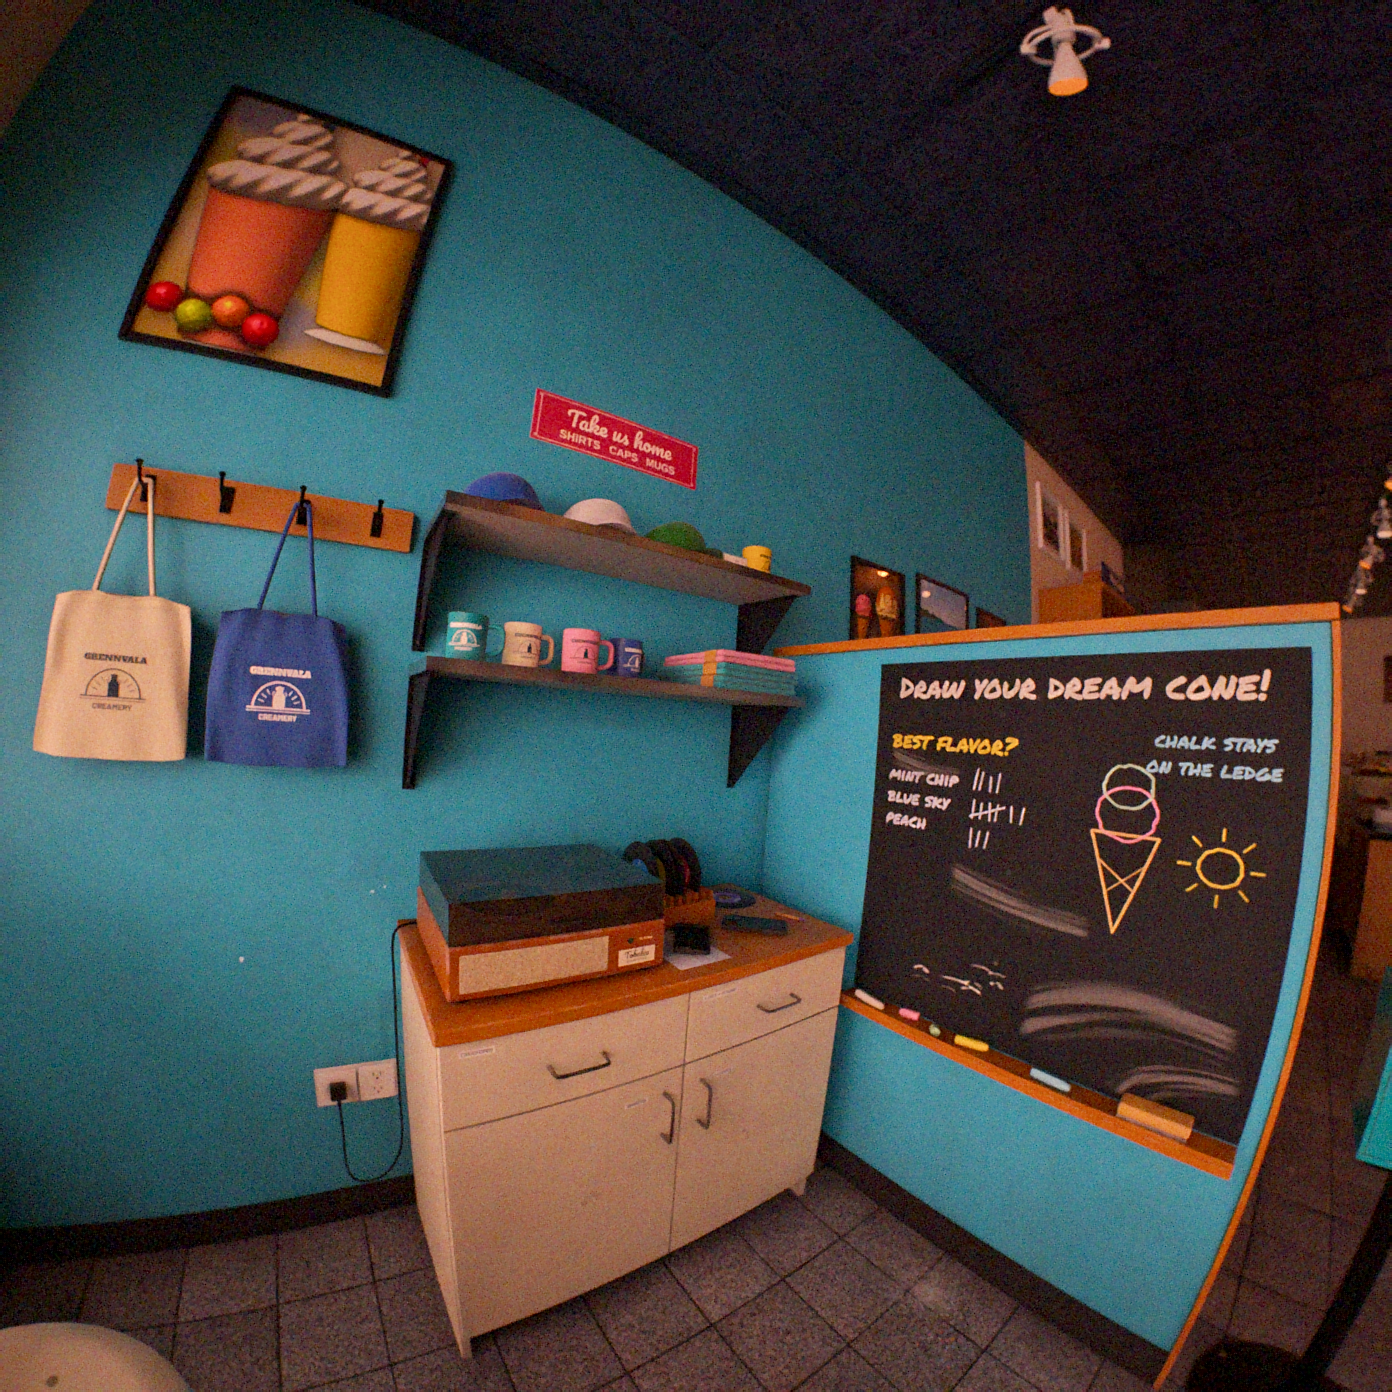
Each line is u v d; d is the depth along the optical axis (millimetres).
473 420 1159
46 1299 517
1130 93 939
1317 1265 677
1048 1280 792
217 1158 831
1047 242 1553
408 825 1104
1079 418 2604
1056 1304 758
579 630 1111
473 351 1147
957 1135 1039
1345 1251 678
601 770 1369
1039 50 907
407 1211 1032
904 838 1263
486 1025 733
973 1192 976
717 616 1572
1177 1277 611
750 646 1571
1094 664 929
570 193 1258
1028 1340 726
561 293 1264
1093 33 726
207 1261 747
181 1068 814
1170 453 2723
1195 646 783
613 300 1352
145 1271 668
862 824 1381
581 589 1330
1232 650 727
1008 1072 906
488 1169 735
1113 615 3233
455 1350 713
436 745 1139
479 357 1156
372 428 1034
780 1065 1106
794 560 1751
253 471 906
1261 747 683
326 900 1004
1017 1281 836
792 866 1575
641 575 1343
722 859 1597
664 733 1475
